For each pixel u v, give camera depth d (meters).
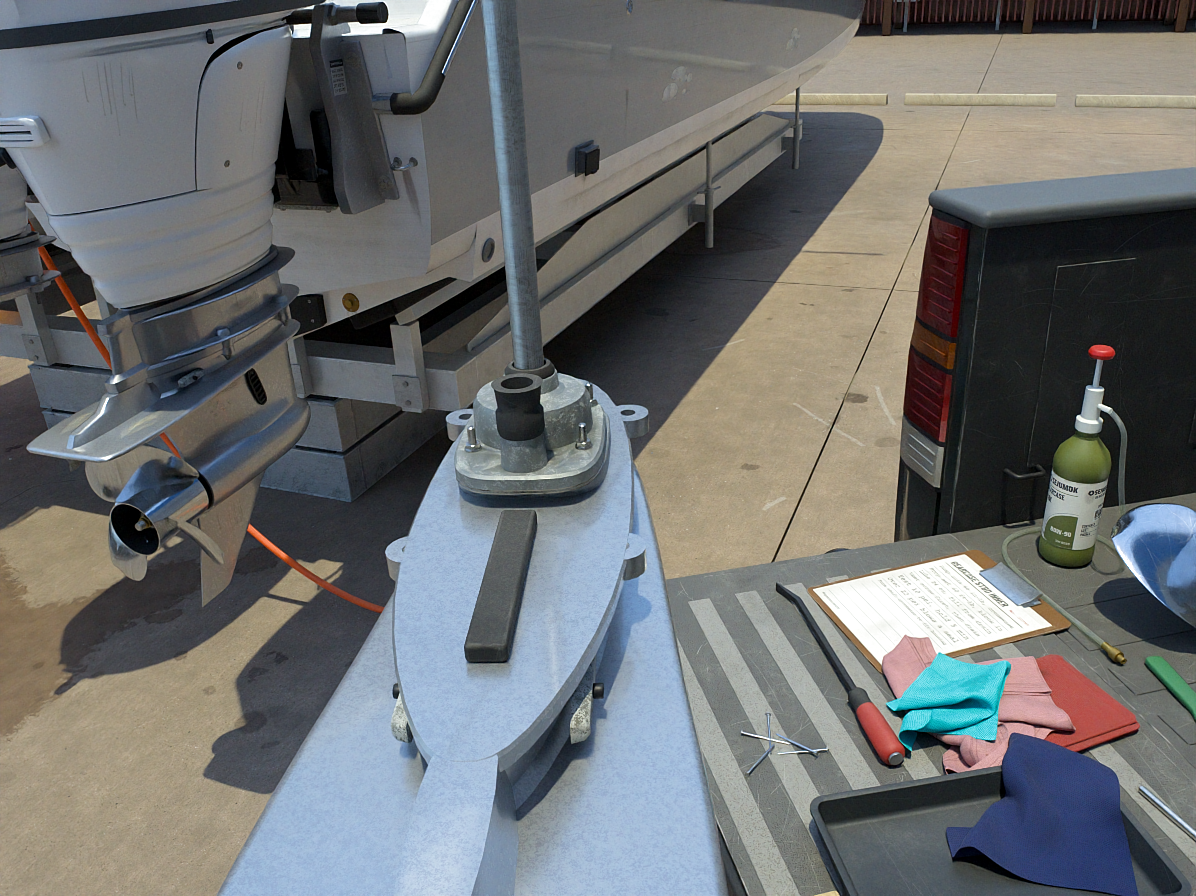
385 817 0.514
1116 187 1.562
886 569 1.606
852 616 1.491
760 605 1.536
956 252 1.545
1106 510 1.750
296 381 3.605
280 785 0.539
